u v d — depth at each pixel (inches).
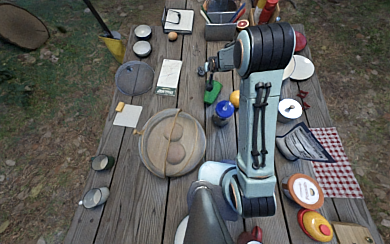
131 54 49.65
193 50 34.10
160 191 23.34
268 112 8.77
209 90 22.50
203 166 17.71
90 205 32.11
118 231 31.84
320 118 40.11
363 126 56.70
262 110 8.57
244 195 11.24
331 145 37.47
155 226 21.78
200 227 5.31
